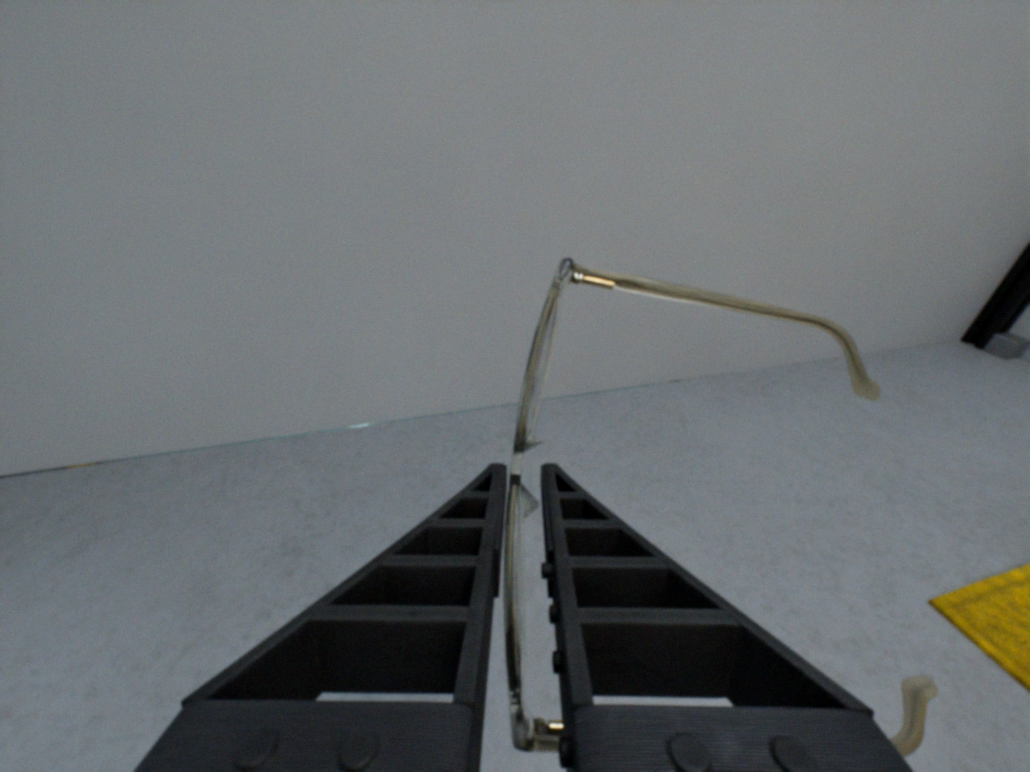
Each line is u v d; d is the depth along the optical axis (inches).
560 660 2.67
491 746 9.35
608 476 16.00
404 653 2.87
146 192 11.98
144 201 12.08
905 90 16.01
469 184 13.95
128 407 15.21
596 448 17.26
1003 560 13.45
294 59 11.22
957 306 23.84
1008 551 13.72
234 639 11.06
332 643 2.85
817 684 2.34
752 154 15.86
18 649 10.81
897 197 18.65
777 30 13.77
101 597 11.91
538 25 12.12
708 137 15.09
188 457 16.40
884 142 16.99
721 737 2.06
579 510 4.47
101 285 12.94
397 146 12.86
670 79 13.75
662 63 13.44
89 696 10.01
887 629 11.61
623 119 14.05
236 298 14.09
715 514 14.65
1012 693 10.45
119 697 10.00
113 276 12.89
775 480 16.02
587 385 20.15
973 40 15.62
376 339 16.14
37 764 9.02
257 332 14.88
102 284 12.94
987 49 15.95
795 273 19.57
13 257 12.06
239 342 14.91
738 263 18.45
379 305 15.44
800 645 11.21
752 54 13.97
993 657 11.02
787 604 12.11
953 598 12.22
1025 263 22.60
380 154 12.87
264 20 10.69
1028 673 10.68
